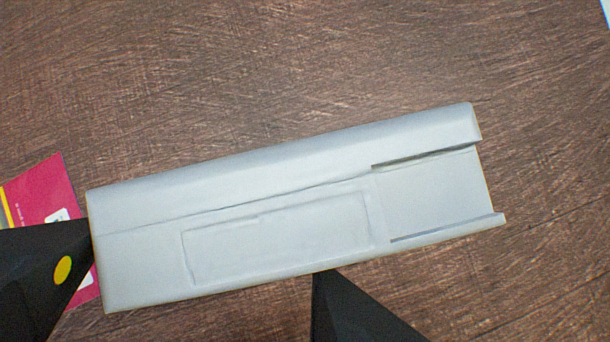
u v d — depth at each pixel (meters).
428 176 0.102
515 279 0.184
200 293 0.093
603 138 0.192
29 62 0.215
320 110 0.202
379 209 0.094
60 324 0.190
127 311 0.190
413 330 0.090
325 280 0.109
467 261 0.186
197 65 0.209
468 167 0.102
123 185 0.100
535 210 0.188
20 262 0.073
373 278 0.187
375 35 0.207
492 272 0.185
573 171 0.190
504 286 0.184
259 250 0.094
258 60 0.208
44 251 0.081
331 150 0.097
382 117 0.200
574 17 0.204
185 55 0.210
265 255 0.094
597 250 0.183
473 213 0.100
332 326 0.084
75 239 0.092
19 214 0.200
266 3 0.213
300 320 0.186
